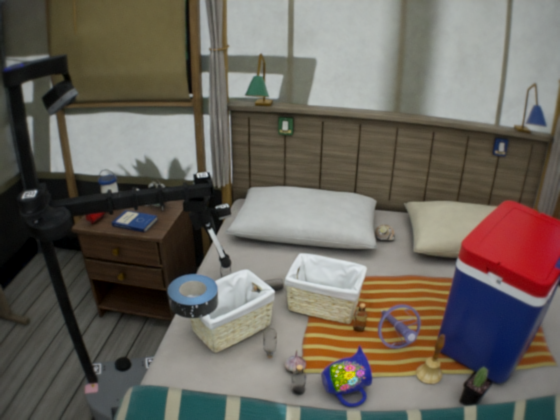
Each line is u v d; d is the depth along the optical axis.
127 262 2.030
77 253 2.783
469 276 1.135
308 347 1.358
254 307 1.337
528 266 1.045
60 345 2.053
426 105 1.989
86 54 2.005
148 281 2.040
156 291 2.340
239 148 2.135
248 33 1.956
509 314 1.071
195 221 1.496
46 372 1.884
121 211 2.106
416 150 1.991
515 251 1.107
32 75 1.107
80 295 2.411
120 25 1.928
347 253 1.813
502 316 1.090
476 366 1.209
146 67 2.017
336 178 2.127
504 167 1.944
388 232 1.860
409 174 2.053
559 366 1.210
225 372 1.268
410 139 1.972
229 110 2.161
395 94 1.983
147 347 2.091
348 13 1.848
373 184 2.110
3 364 1.887
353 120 1.977
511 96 1.869
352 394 1.194
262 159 2.143
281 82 2.051
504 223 1.239
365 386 1.218
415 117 1.889
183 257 2.227
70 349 2.036
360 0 1.805
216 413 1.119
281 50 1.976
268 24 1.925
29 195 1.165
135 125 2.277
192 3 1.867
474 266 1.114
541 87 1.815
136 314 2.189
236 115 2.056
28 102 2.301
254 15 1.910
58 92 1.183
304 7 1.862
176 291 1.284
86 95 2.153
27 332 2.109
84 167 2.449
